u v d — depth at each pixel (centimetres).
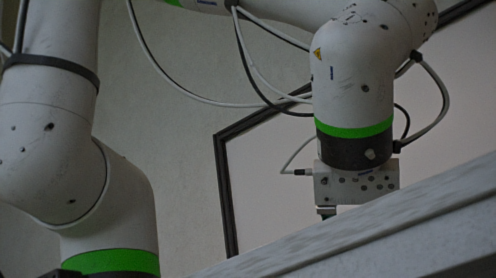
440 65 234.9
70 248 114.5
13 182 100.5
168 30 338.6
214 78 313.0
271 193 268.7
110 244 113.0
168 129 324.3
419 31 111.5
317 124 110.6
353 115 106.1
